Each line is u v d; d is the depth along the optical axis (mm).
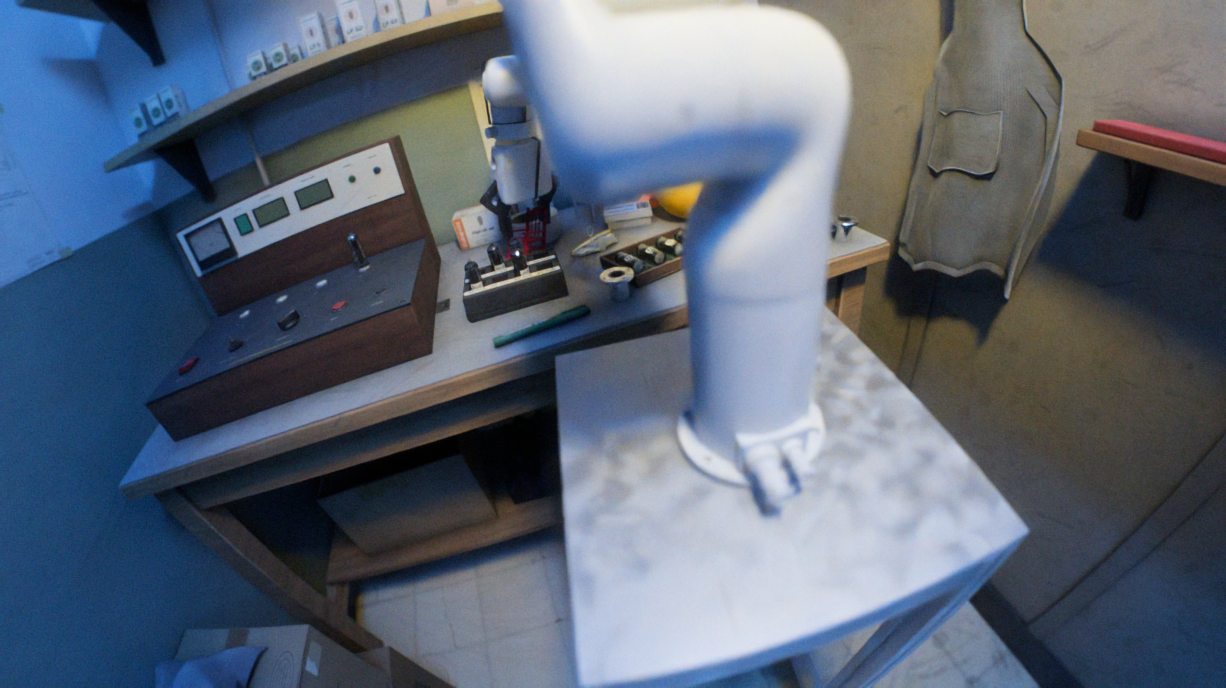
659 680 227
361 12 624
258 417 544
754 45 171
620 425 404
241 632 480
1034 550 602
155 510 561
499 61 531
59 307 442
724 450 330
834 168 211
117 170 604
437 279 812
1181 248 296
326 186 691
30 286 387
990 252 556
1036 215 459
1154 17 236
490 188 709
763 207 223
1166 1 218
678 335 507
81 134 499
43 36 386
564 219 998
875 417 349
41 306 406
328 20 650
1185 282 300
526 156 693
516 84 540
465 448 954
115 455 506
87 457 445
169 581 529
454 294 758
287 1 639
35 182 400
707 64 168
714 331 274
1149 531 370
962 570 224
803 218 218
